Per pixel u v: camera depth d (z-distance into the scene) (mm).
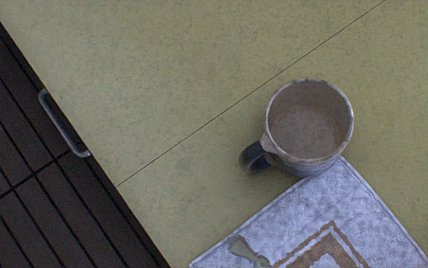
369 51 765
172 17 776
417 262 695
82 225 1641
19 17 776
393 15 778
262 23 774
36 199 1658
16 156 1689
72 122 740
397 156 731
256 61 761
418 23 775
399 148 733
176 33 770
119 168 726
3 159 1687
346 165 723
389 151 732
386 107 746
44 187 1668
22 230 1637
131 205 715
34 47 765
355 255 697
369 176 724
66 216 1647
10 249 1624
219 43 767
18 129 1709
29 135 1705
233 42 767
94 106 745
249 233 703
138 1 782
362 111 745
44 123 1714
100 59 761
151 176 724
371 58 763
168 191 719
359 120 742
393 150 732
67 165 1683
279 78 755
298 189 716
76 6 780
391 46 767
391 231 704
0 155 1690
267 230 704
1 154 1690
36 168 1681
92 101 747
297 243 700
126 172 725
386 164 728
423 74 757
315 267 693
